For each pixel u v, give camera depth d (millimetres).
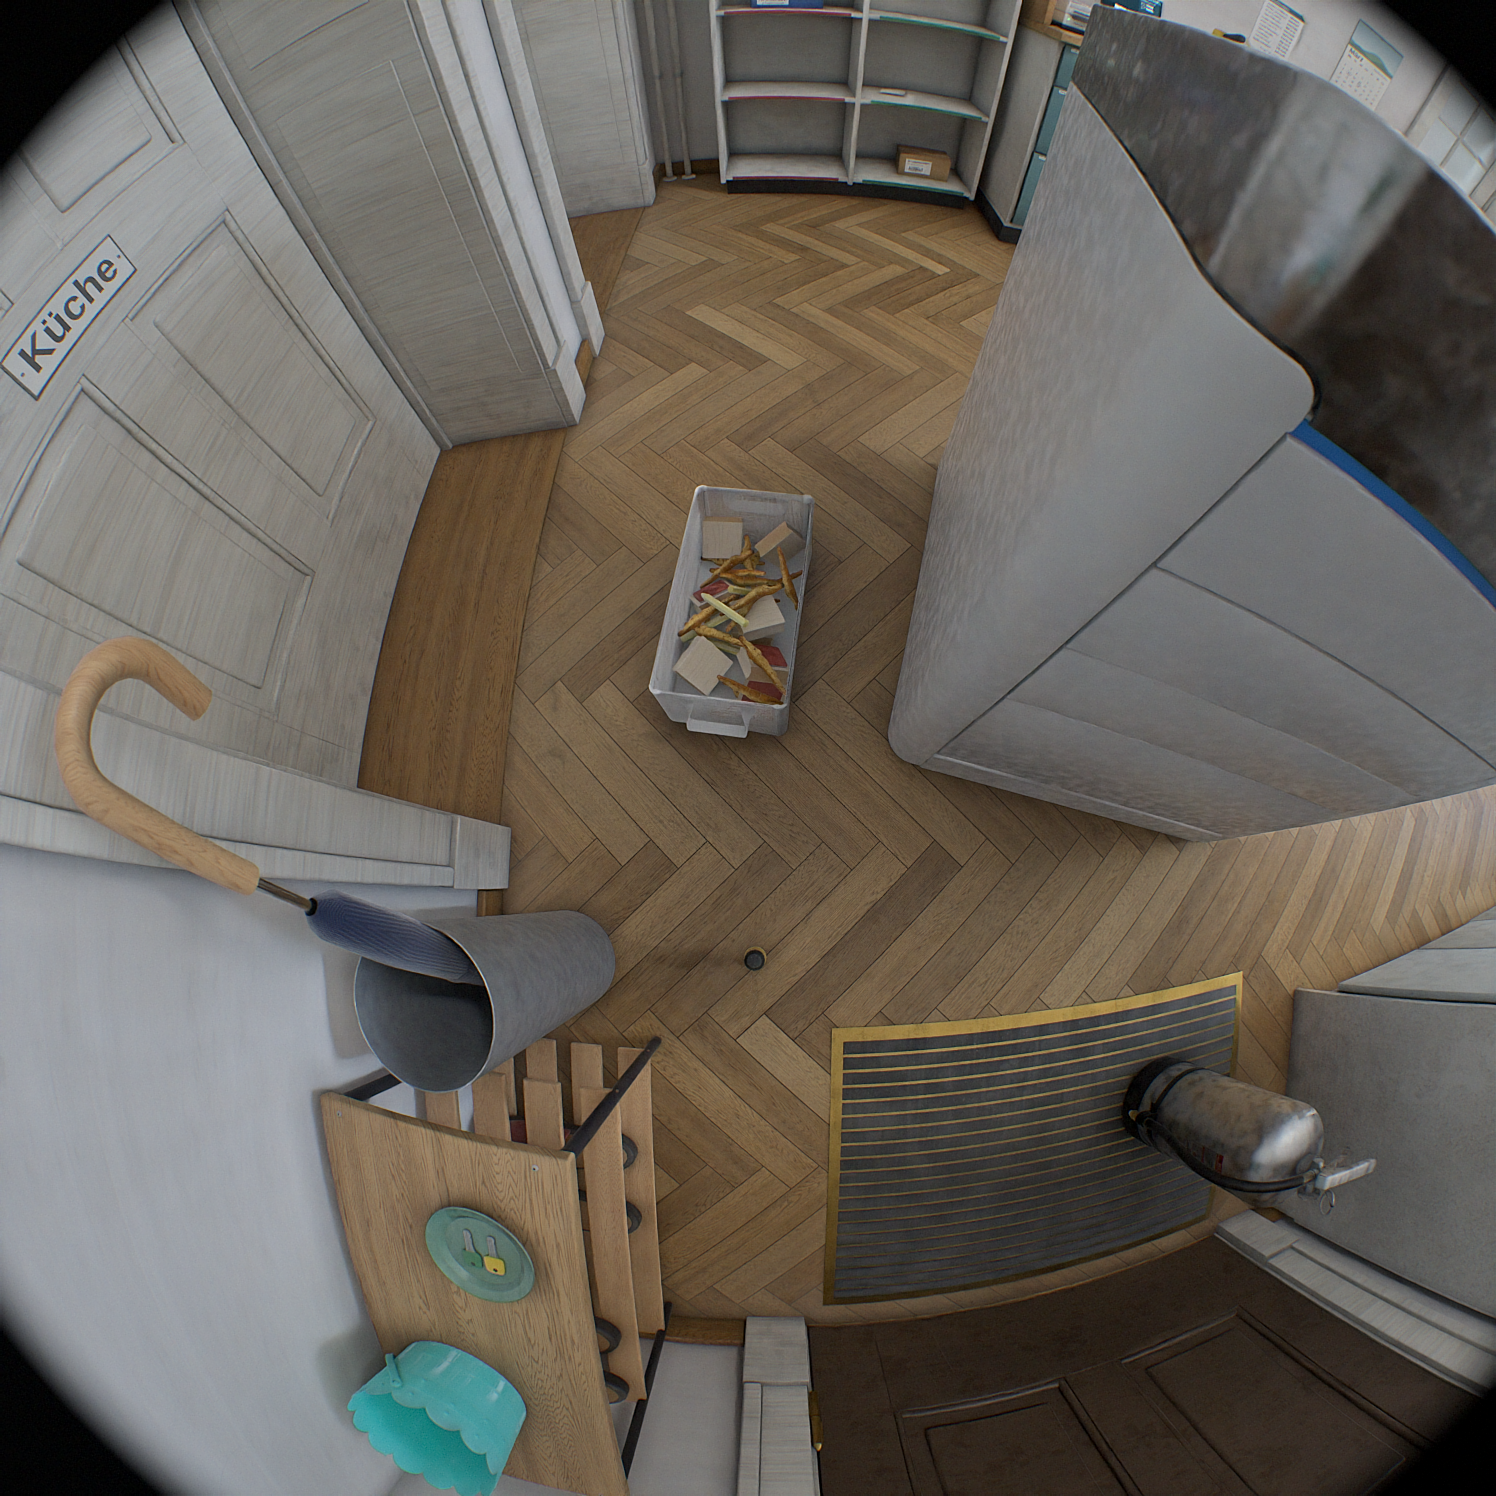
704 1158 829
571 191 1376
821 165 1436
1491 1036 324
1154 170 169
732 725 917
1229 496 231
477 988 725
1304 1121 457
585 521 1115
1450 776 339
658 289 1328
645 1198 732
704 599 972
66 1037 149
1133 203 205
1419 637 228
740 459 1150
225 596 602
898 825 967
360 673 981
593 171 1304
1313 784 512
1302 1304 382
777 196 1502
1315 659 315
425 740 1001
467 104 411
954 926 925
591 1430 307
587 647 1046
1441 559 167
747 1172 822
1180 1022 863
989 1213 787
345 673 932
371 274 648
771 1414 478
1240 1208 737
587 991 761
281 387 614
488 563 1091
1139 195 194
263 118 244
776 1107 853
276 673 748
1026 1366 527
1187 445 219
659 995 900
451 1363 304
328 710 885
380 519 989
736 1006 896
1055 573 377
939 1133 833
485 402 1062
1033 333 448
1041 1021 879
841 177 1402
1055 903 931
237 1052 327
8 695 131
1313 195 74
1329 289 100
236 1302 189
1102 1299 653
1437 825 936
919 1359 602
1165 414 217
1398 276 71
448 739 1001
